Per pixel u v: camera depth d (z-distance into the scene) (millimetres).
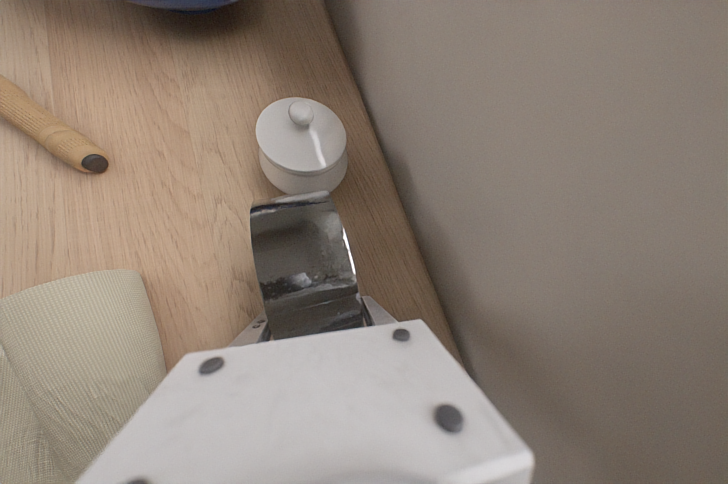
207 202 228
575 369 148
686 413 104
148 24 262
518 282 170
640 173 97
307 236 119
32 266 184
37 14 236
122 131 226
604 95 101
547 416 179
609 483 147
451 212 221
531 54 123
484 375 242
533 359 177
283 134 184
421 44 197
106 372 137
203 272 211
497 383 226
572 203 124
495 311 201
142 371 148
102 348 139
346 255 120
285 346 73
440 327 251
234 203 234
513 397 209
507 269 177
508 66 136
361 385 58
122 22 256
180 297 202
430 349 71
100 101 229
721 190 80
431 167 231
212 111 254
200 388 58
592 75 103
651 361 111
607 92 100
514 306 180
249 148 253
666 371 107
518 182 149
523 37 124
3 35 223
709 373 95
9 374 160
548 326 157
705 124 80
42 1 241
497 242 179
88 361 135
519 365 192
